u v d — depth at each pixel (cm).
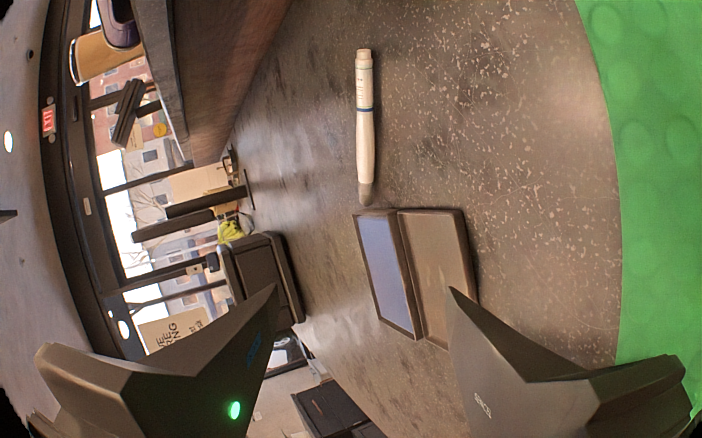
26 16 183.3
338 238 45.8
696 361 8.5
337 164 39.7
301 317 78.0
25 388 119.1
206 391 7.1
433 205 25.7
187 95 64.5
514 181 18.3
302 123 46.8
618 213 12.9
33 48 231.3
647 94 9.9
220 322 9.2
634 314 12.3
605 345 14.4
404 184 28.5
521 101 16.3
